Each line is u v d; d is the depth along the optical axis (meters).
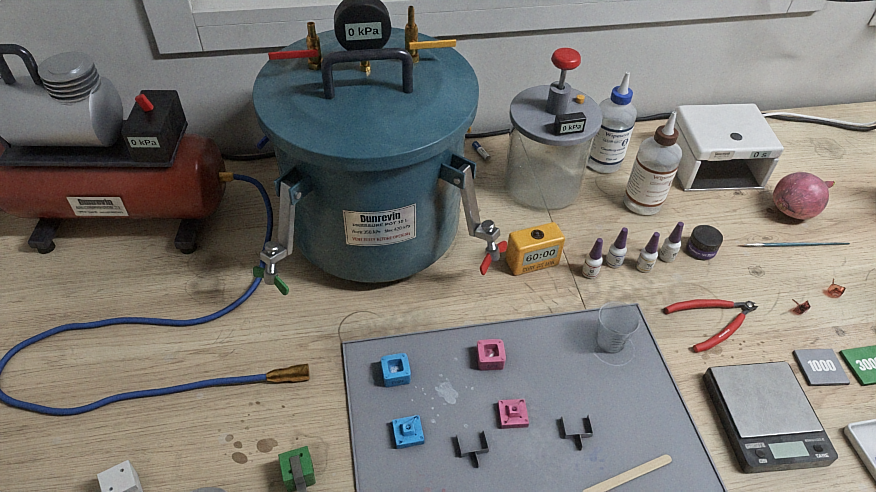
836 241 0.986
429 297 0.901
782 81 1.169
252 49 0.968
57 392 0.795
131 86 0.982
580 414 0.787
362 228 0.805
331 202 0.782
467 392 0.803
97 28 0.910
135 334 0.852
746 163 1.092
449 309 0.889
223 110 1.036
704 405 0.800
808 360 0.839
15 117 0.807
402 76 0.754
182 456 0.745
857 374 0.827
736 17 1.056
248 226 0.983
